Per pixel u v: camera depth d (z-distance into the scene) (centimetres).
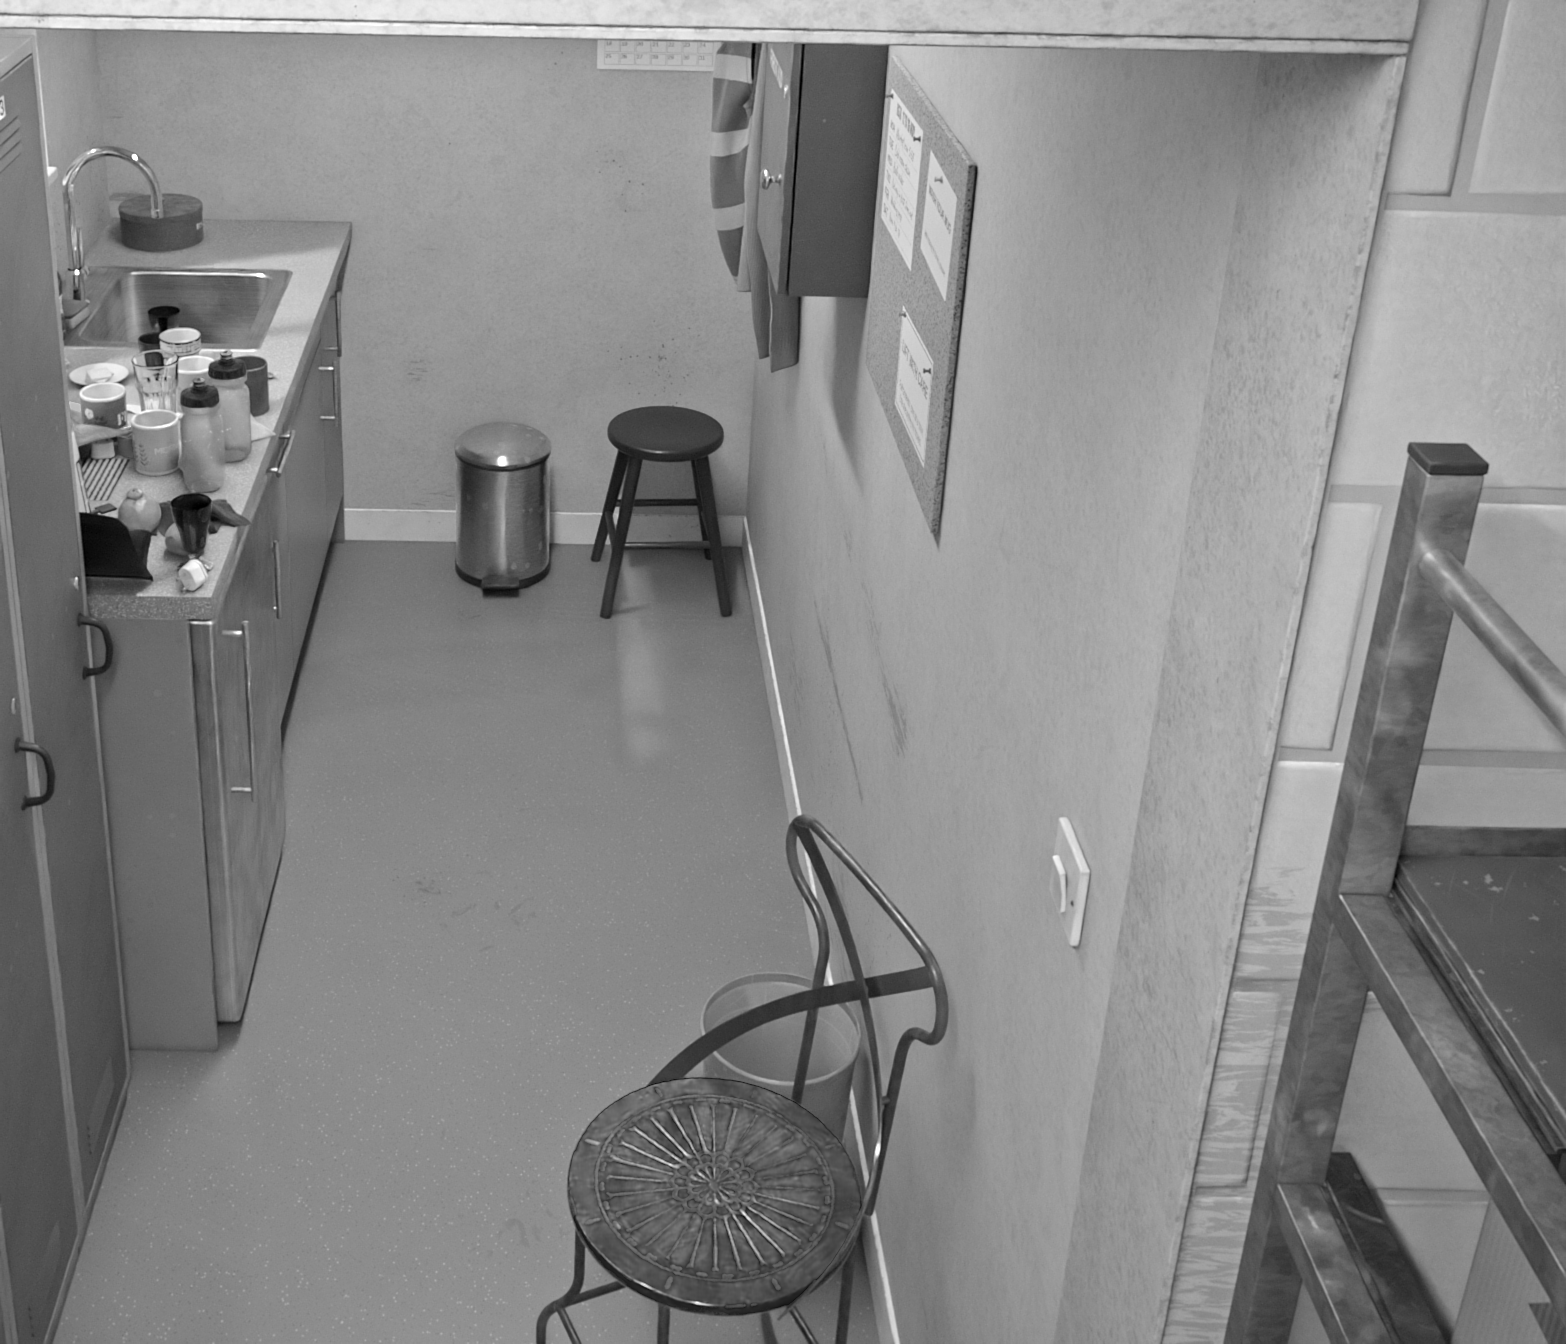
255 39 452.0
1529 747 128.7
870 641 295.9
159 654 293.3
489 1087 317.0
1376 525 122.2
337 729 417.5
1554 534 122.4
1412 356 117.7
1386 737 117.5
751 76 399.6
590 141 461.5
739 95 402.5
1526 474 120.9
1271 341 128.0
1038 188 195.4
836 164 295.5
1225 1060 139.3
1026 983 194.4
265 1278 279.9
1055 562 186.0
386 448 493.5
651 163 463.6
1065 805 180.7
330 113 458.9
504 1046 326.1
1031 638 194.9
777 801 395.3
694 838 382.8
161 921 313.0
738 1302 223.7
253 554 328.6
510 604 471.7
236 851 316.7
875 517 293.3
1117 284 166.7
